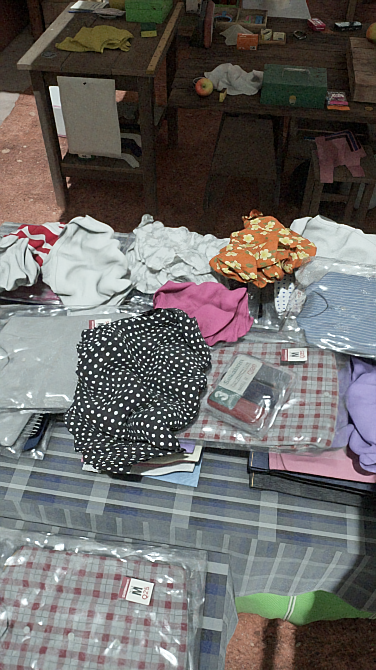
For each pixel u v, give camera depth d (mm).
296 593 1091
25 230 1360
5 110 3514
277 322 1283
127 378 956
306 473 940
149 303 1234
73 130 2390
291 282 1235
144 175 2582
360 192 2715
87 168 2616
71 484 1012
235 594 1102
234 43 2489
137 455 886
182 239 1305
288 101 2072
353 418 902
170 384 941
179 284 1149
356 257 1236
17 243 1253
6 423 1000
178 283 1151
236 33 2485
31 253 1229
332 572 998
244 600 1377
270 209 2532
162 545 937
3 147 3208
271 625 1517
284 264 1168
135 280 1225
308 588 1076
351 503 967
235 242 1215
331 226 1289
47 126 2460
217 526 960
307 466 913
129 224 2716
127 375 961
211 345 1033
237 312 1087
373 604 1041
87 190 2909
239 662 1454
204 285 1142
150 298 1233
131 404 918
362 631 1505
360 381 940
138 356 976
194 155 3143
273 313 1302
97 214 2768
